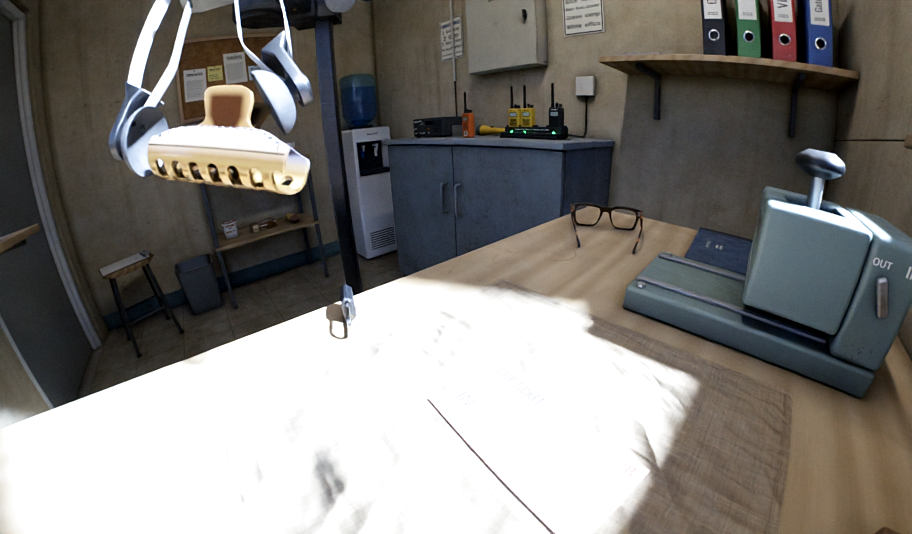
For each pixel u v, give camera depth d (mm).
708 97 917
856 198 417
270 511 157
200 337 1596
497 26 1401
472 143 1308
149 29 146
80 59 1088
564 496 162
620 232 597
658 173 1167
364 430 223
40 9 782
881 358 133
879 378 156
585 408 228
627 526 138
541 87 1451
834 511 89
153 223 1709
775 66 544
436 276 463
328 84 688
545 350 299
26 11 679
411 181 1736
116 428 193
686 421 197
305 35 2003
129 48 1283
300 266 2495
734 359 246
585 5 1130
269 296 2043
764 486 129
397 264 2435
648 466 171
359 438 216
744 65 628
